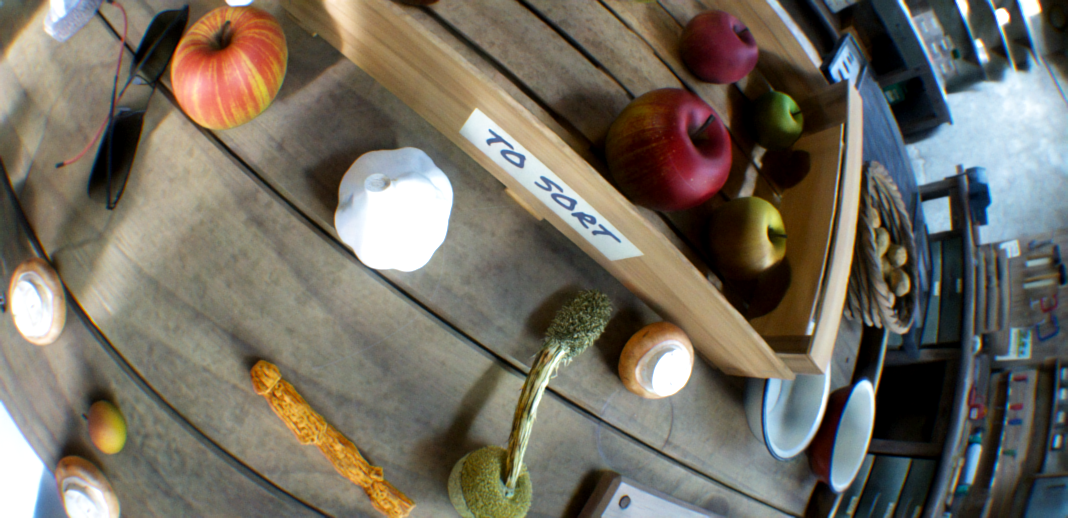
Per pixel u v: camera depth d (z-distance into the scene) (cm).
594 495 24.0
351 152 21.2
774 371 24.6
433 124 22.2
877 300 32.2
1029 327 87.0
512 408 23.4
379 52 18.7
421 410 21.2
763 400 26.7
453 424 21.8
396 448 20.2
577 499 24.3
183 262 16.3
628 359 24.9
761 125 32.8
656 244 20.4
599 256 24.9
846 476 33.2
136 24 14.6
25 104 9.2
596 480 25.1
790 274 29.8
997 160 139.4
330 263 20.1
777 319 28.3
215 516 14.6
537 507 23.1
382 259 18.2
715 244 27.8
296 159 19.8
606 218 20.9
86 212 13.1
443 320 23.7
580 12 28.4
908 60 178.6
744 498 31.3
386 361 20.8
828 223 29.0
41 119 10.5
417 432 20.9
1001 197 131.1
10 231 8.8
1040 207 97.8
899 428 140.6
